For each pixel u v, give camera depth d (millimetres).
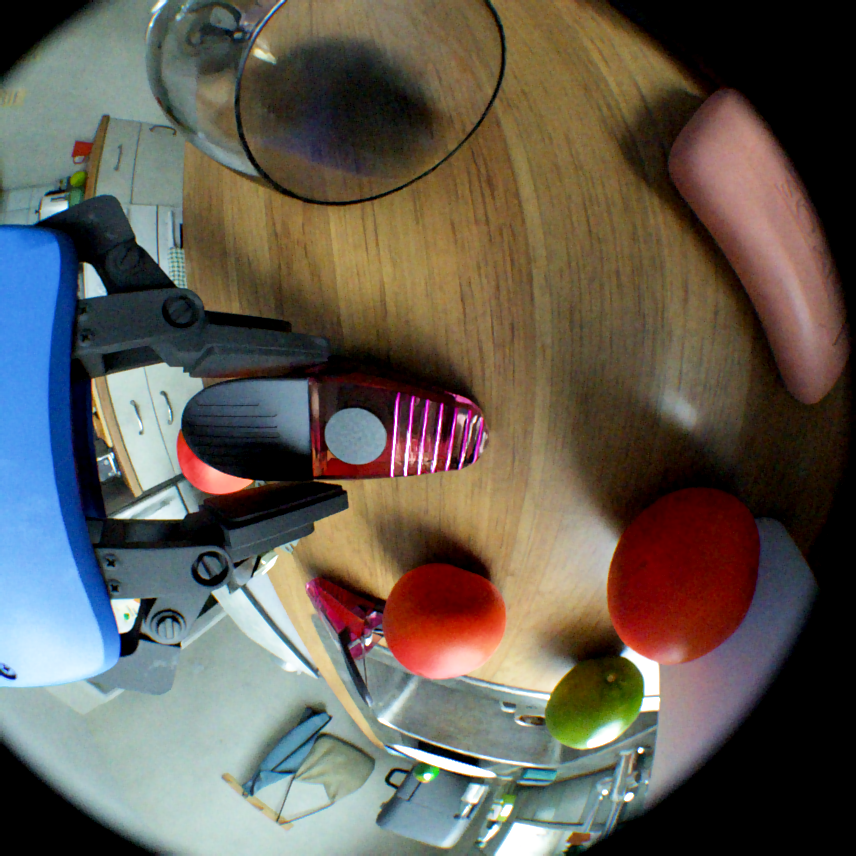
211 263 151
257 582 520
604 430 71
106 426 817
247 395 81
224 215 133
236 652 1409
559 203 58
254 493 83
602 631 82
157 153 707
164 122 646
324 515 76
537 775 145
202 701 975
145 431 919
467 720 292
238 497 79
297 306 123
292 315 127
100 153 485
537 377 80
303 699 1103
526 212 65
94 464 59
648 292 52
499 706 277
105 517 59
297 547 193
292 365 86
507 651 118
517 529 98
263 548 69
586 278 62
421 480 116
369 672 270
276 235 117
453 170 71
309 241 109
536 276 71
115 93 326
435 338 95
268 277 128
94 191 540
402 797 295
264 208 116
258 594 509
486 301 82
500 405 89
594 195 51
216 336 59
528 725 241
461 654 76
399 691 369
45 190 538
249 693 1106
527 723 236
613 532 75
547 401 80
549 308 72
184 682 1080
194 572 51
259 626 539
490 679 134
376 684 294
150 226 793
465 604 87
